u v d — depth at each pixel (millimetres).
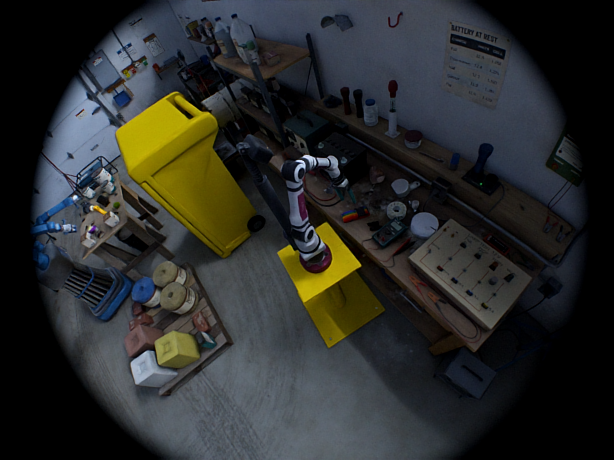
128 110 4134
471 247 1041
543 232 862
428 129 1255
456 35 807
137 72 3845
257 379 1814
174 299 1955
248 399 1746
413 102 1217
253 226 2485
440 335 1501
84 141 3895
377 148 1461
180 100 1915
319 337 1884
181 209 1859
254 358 1907
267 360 1877
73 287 2060
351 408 1572
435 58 952
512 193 985
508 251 1019
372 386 1618
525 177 953
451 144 1192
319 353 1820
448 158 1167
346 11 1138
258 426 1628
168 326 2100
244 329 2056
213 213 2122
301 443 1514
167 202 1767
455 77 935
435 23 841
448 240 1085
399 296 1699
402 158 1329
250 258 2432
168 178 1670
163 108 1840
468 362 1288
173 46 3933
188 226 1988
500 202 978
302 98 1999
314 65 1591
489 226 1097
